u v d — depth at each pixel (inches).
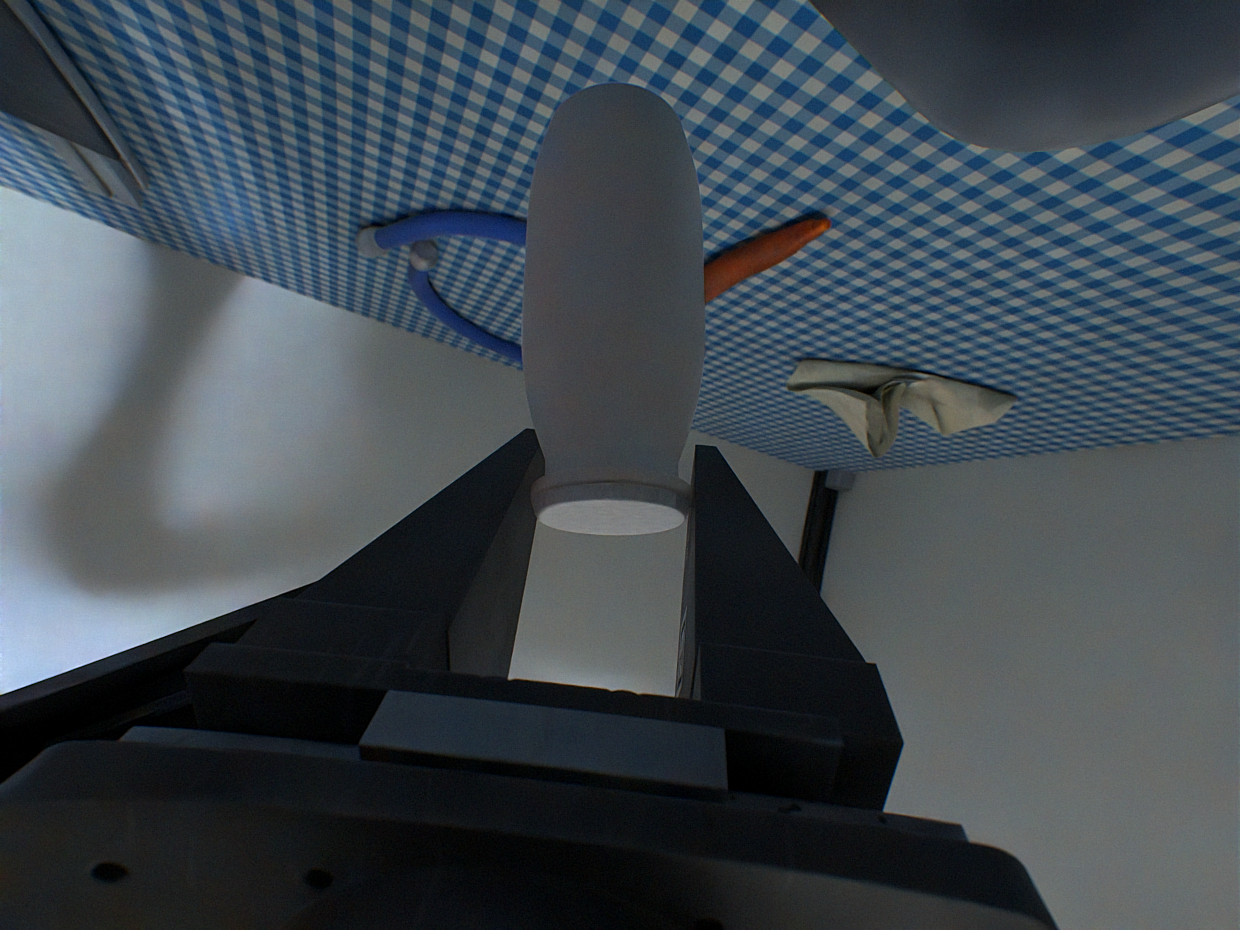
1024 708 28.32
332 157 19.78
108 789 2.77
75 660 28.53
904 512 36.84
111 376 29.49
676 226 6.07
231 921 3.03
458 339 33.30
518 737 3.04
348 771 2.85
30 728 5.55
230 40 16.22
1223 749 23.07
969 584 32.09
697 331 6.05
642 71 13.82
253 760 2.88
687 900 2.72
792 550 41.92
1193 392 22.19
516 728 3.09
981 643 30.75
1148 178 14.00
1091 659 26.59
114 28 17.27
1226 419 23.68
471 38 14.08
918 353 23.35
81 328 29.27
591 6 12.64
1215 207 14.58
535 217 6.31
